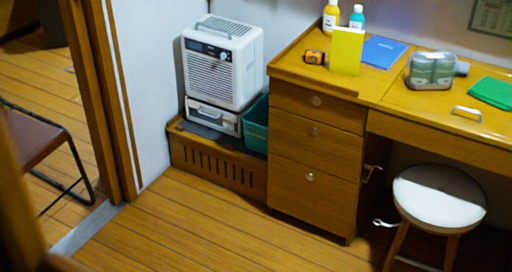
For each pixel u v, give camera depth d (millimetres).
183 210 2417
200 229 2329
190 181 2570
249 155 2357
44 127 2156
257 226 2348
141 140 2384
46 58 3472
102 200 2459
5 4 3485
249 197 2482
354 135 1905
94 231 2306
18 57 3476
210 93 2368
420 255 2235
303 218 2279
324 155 2028
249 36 2237
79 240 2265
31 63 3419
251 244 2267
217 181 2537
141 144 2394
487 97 1786
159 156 2551
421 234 2327
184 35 2266
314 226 2354
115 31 2020
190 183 2559
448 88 1835
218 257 2209
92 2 1865
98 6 1895
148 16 2166
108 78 2056
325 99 1884
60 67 3386
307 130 2003
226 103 2356
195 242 2270
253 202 2465
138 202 2452
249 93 2370
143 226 2337
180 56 2450
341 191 2083
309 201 2204
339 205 2130
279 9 2339
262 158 2338
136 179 2443
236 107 2340
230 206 2442
